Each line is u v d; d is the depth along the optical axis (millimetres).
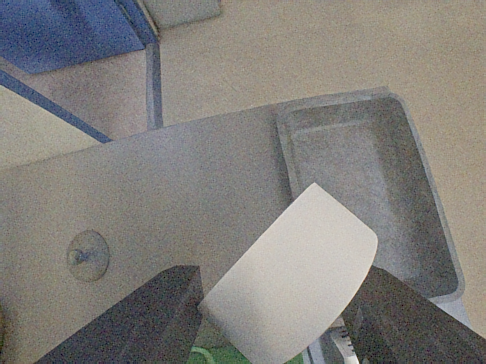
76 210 297
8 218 306
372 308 66
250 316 72
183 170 293
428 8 1260
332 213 85
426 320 59
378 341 58
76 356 54
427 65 1174
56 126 512
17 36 1193
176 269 96
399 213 253
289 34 1306
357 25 1279
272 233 75
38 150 453
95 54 1373
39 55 1324
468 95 1109
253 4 1393
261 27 1338
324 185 270
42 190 310
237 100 1232
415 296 69
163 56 1362
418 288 218
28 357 258
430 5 1263
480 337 54
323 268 71
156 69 1341
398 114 254
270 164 283
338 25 1291
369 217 256
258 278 72
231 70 1282
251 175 283
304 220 79
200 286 98
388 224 251
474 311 886
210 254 267
